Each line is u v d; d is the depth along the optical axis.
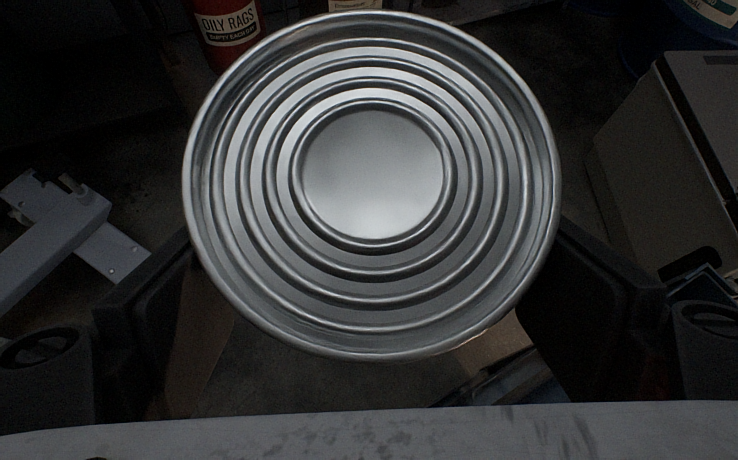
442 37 0.099
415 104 0.096
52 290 1.277
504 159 0.093
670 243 1.115
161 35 1.601
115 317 0.062
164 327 0.071
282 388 1.165
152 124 1.587
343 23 0.099
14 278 1.084
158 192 1.449
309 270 0.086
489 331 1.256
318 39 0.101
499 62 0.095
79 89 1.428
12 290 1.072
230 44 1.550
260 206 0.089
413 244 0.087
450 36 0.098
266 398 1.152
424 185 0.091
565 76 1.769
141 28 1.131
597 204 1.476
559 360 0.085
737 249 0.921
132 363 0.064
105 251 1.179
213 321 0.093
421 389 1.174
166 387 0.071
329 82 0.097
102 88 1.433
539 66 1.793
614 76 1.777
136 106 1.399
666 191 1.124
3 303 1.066
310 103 0.095
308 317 0.082
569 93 1.724
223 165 0.091
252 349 1.212
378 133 0.094
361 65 0.098
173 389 0.073
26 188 1.266
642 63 1.711
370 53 0.100
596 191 1.473
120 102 1.406
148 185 1.461
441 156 0.093
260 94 0.096
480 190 0.091
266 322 0.079
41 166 1.485
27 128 1.344
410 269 0.085
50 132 1.339
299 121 0.095
